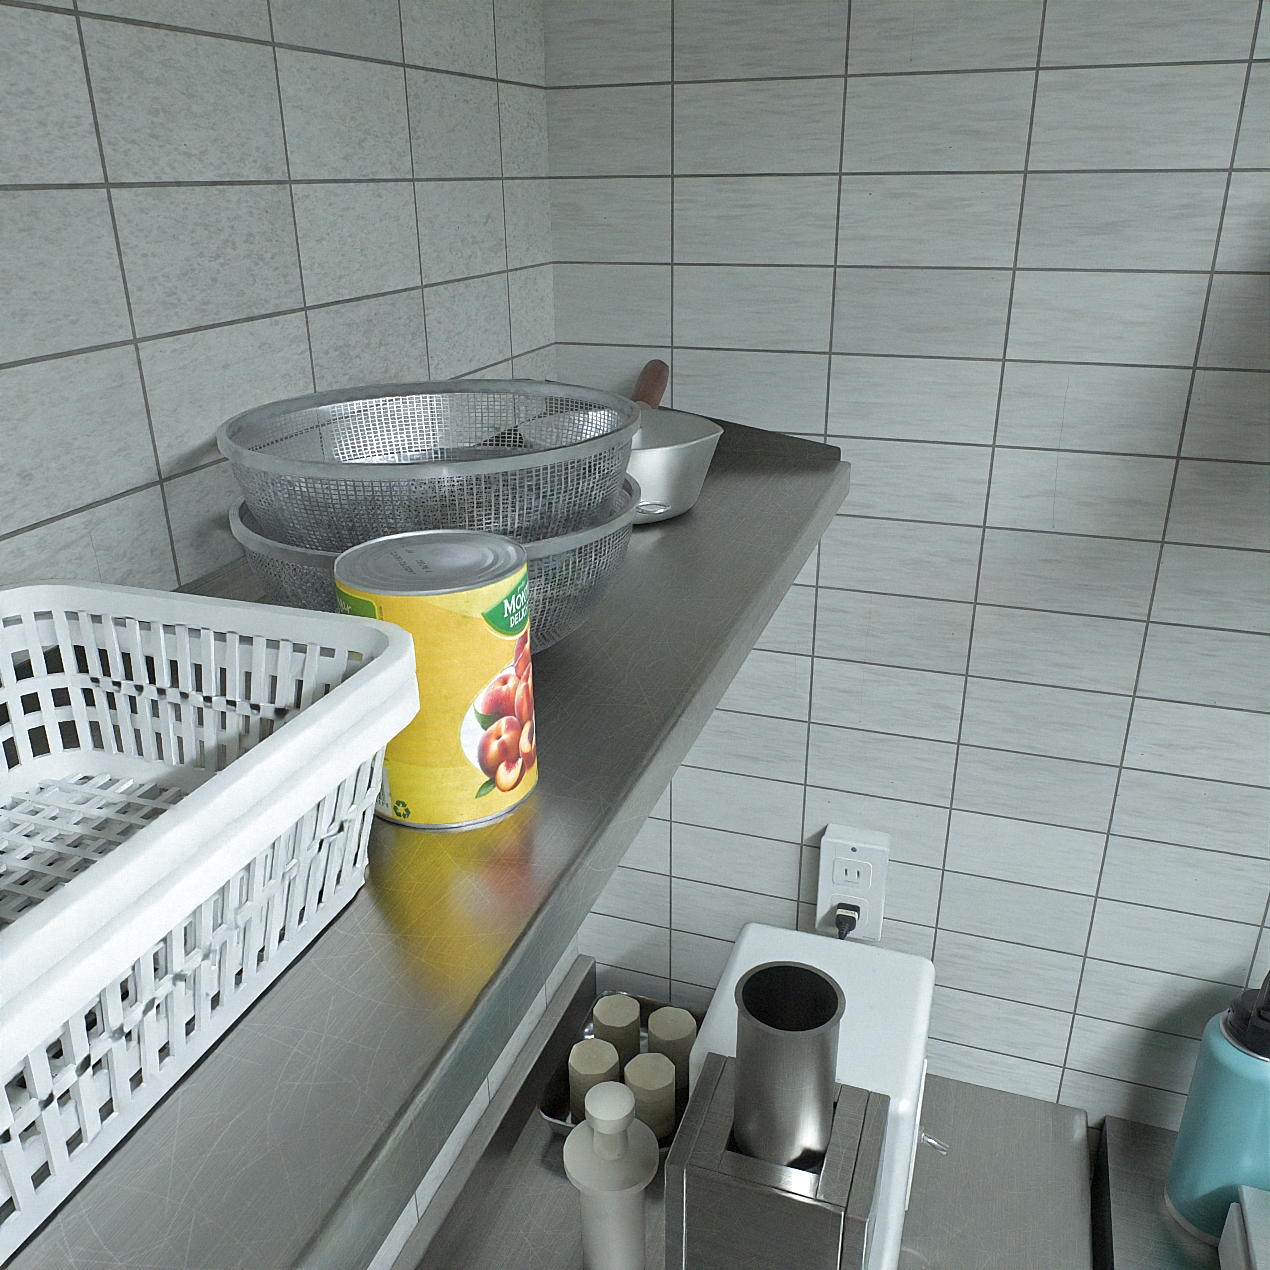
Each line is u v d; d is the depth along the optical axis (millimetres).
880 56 886
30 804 425
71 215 519
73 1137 298
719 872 1244
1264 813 1011
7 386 498
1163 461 929
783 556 745
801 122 925
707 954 1294
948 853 1137
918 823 1136
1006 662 1040
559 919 402
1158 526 949
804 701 1127
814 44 899
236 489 655
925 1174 1122
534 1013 1240
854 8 880
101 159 532
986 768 1087
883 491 1019
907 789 1125
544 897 396
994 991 1181
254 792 299
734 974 1008
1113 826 1065
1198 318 880
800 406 1015
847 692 1107
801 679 1119
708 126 950
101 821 413
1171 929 1085
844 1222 767
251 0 616
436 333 855
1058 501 970
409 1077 317
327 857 371
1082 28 834
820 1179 789
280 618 404
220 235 616
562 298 1053
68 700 549
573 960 1347
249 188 634
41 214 504
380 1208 295
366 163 740
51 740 443
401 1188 306
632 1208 974
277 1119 303
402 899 396
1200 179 845
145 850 262
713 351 1023
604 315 1045
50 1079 258
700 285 1004
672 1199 815
